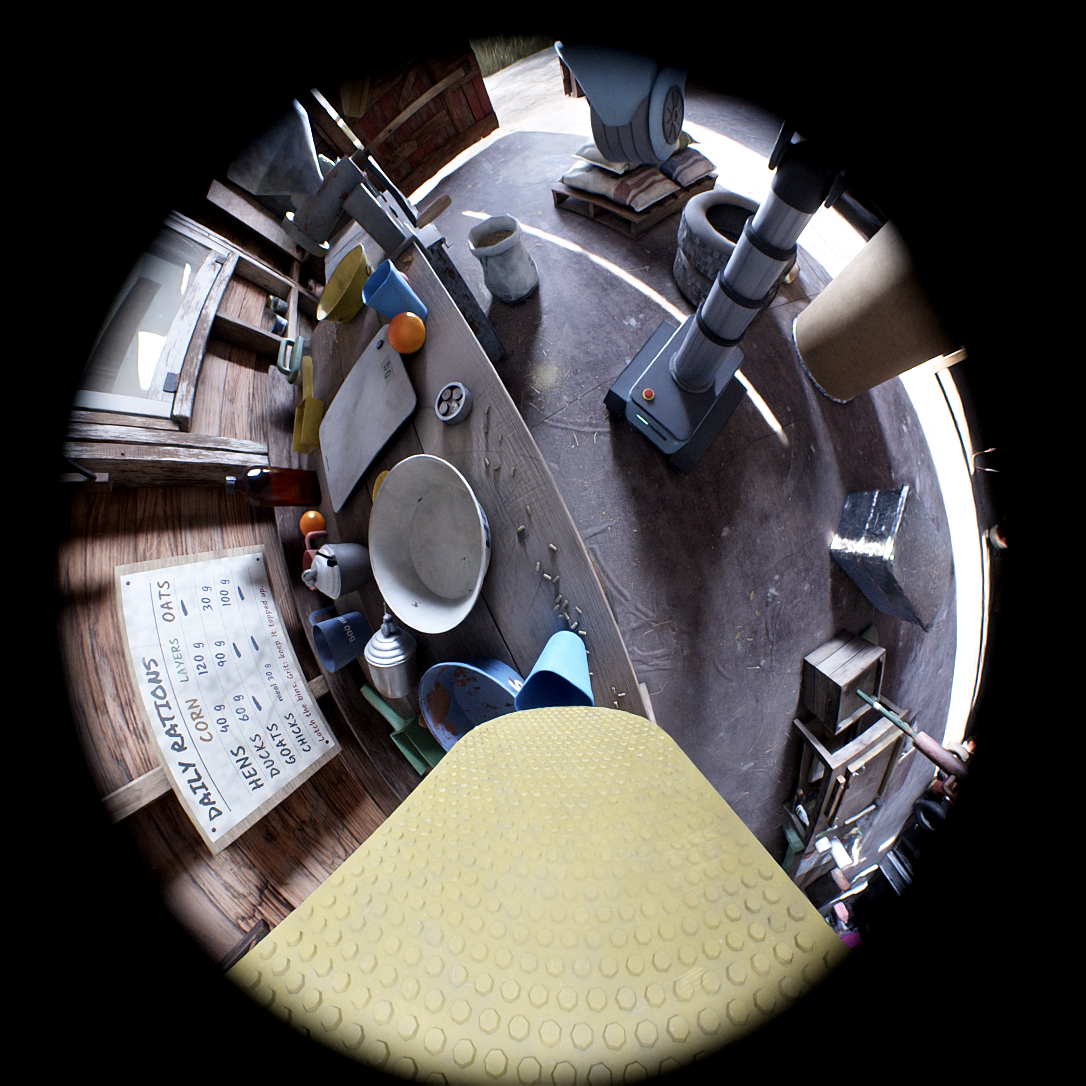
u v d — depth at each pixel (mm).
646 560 986
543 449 1054
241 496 319
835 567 608
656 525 947
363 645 370
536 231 781
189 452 163
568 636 240
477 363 242
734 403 627
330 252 417
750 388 663
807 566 685
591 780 54
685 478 868
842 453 502
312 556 318
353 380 290
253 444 314
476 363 242
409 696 386
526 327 956
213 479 237
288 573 351
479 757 71
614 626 243
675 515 911
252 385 346
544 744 79
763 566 785
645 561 988
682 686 1003
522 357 997
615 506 994
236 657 207
